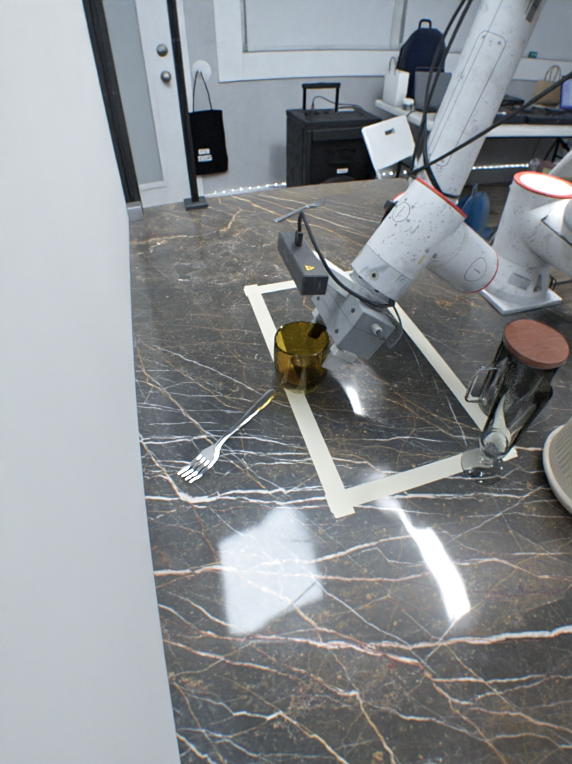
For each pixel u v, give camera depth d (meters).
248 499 0.509
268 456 0.554
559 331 0.746
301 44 2.380
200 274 0.864
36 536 0.191
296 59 2.390
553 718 0.338
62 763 0.150
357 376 0.658
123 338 0.617
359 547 0.466
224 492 0.515
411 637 0.396
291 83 2.498
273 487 0.521
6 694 0.130
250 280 0.847
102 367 0.432
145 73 2.221
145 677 0.300
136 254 0.927
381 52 2.502
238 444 0.567
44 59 0.375
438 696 0.357
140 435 0.574
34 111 0.320
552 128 2.192
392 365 0.676
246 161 2.760
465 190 3.336
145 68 2.204
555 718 0.338
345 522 0.488
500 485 0.520
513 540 0.467
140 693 0.276
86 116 0.602
